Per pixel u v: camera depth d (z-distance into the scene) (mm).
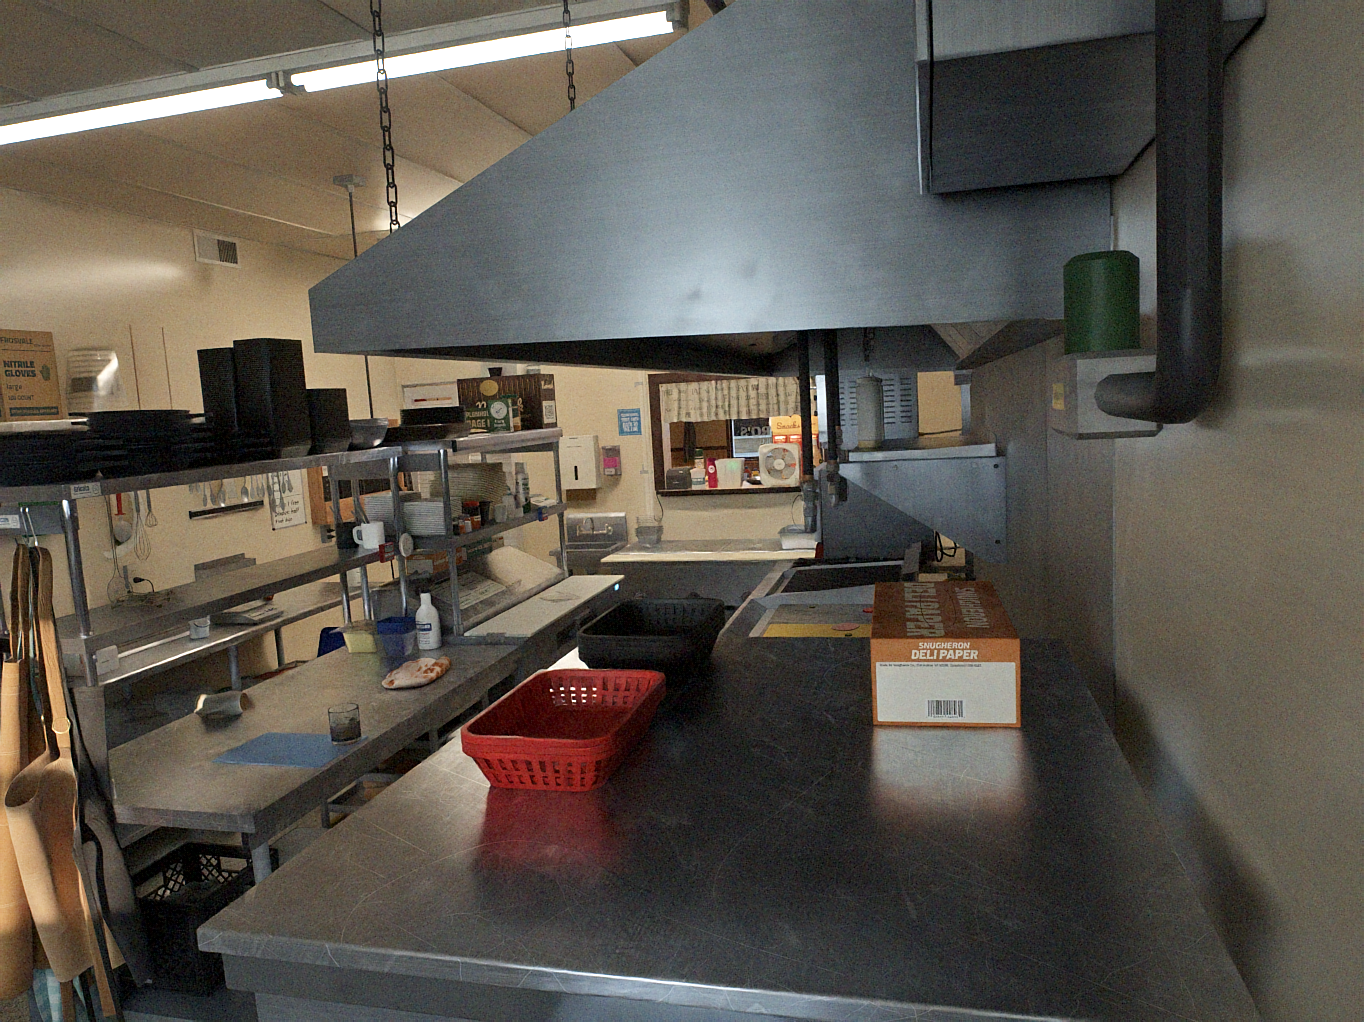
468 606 3969
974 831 674
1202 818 747
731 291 1145
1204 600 728
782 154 1109
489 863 669
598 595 4465
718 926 572
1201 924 542
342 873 666
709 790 773
